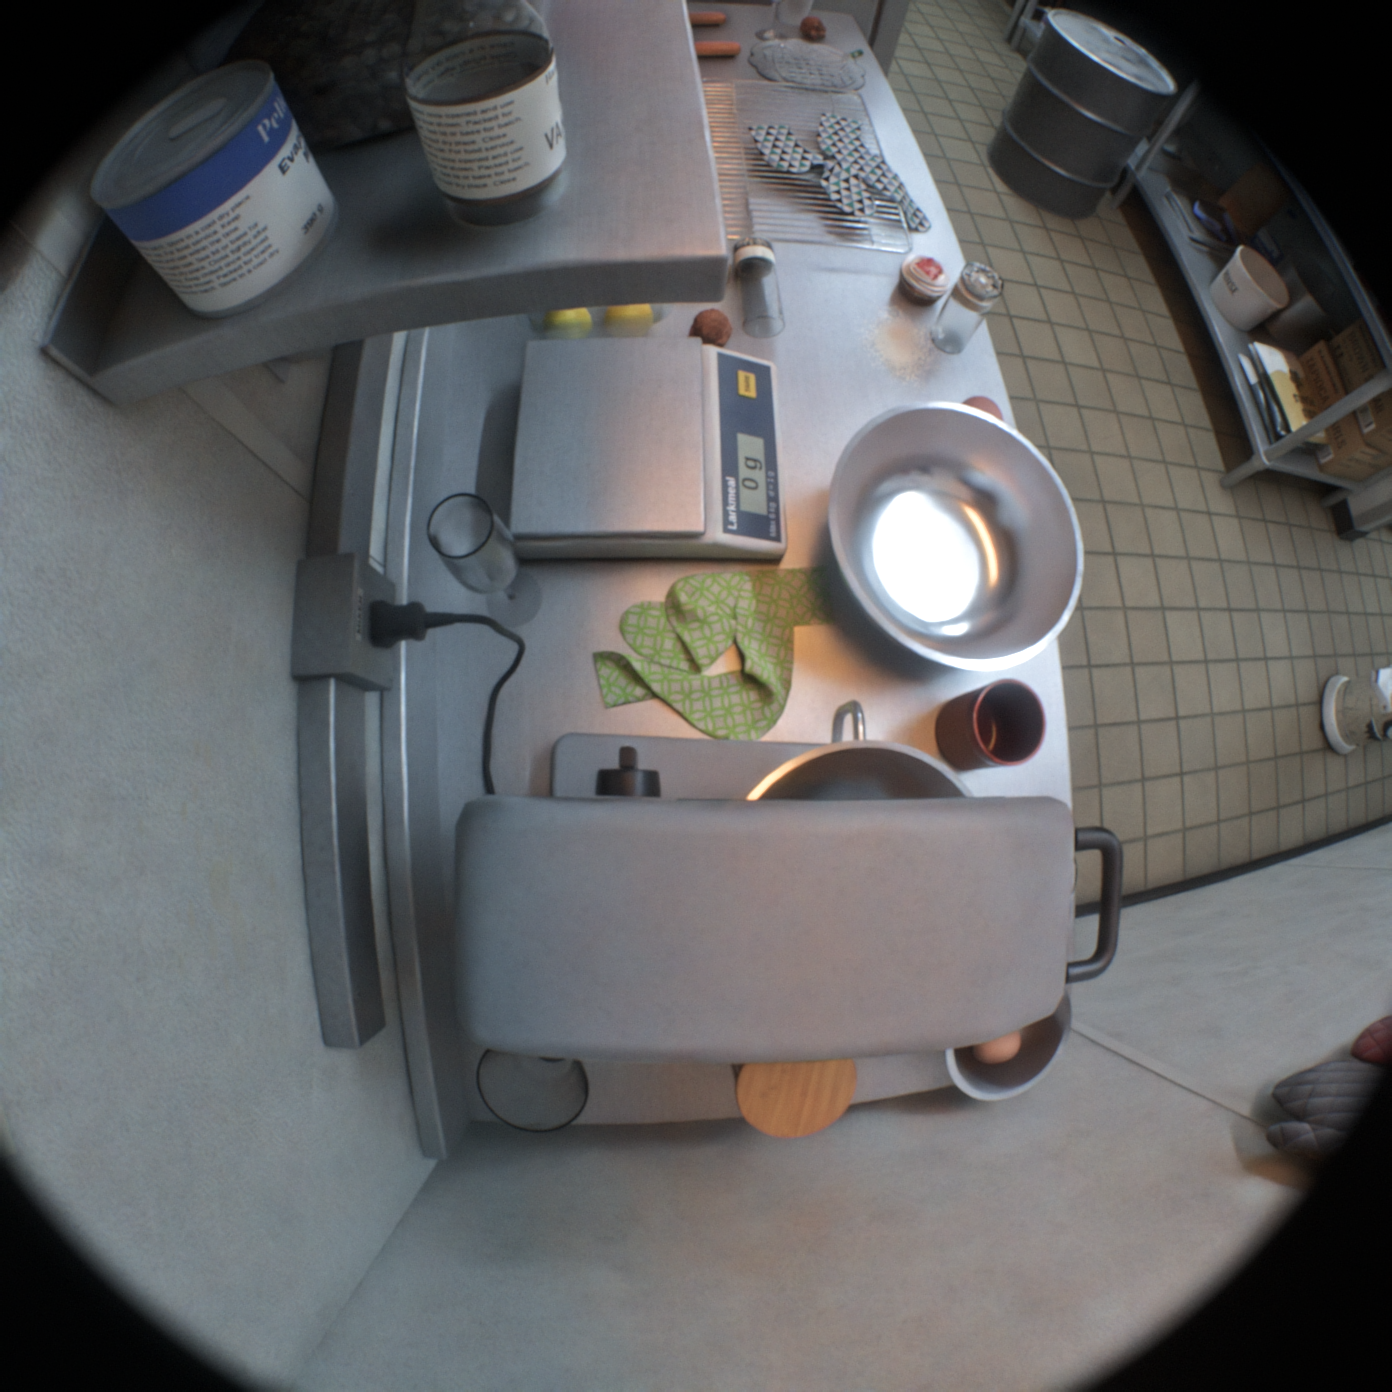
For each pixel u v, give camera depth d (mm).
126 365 217
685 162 226
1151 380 1779
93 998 214
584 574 739
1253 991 720
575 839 330
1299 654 1664
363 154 229
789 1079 550
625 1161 621
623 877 327
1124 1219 361
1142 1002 832
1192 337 1814
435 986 627
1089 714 1633
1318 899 1025
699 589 733
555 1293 389
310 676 452
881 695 725
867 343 781
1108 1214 376
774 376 739
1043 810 349
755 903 324
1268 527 1720
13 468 182
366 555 525
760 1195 536
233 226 175
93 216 189
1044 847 342
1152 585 1682
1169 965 959
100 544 247
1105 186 1659
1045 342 1781
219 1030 309
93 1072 199
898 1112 676
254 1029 346
